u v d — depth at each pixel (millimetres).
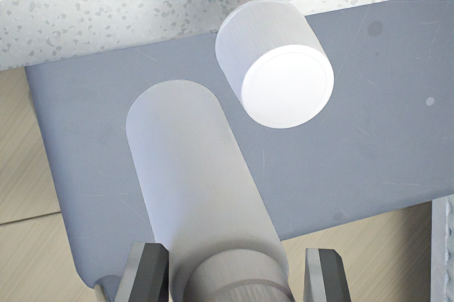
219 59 312
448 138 741
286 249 1353
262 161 706
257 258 249
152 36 356
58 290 1283
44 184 1212
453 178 759
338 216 746
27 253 1247
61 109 647
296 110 297
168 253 251
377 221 1374
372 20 680
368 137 721
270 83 290
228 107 679
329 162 722
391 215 1376
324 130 708
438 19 694
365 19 678
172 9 354
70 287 1286
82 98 647
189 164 278
